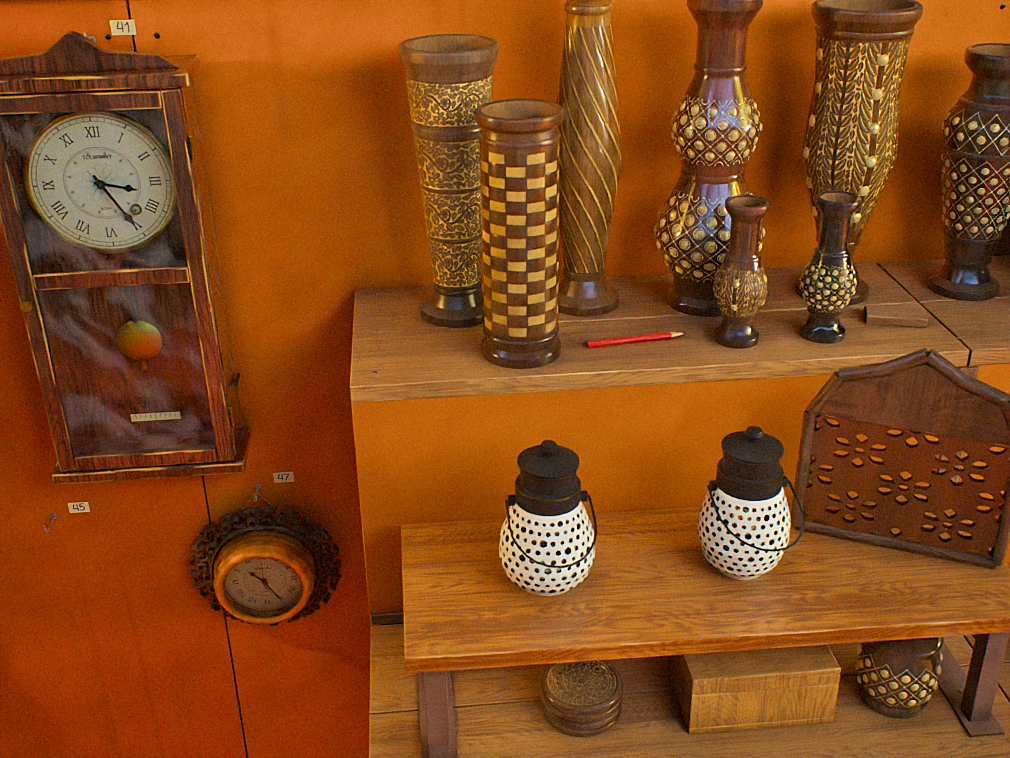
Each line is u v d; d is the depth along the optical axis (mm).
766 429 1405
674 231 1433
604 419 1376
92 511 1723
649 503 1437
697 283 1466
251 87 1464
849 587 1244
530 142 1236
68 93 1335
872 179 1422
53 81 1323
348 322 1624
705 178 1409
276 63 1454
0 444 1658
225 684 1896
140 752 1945
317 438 1704
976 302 1507
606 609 1212
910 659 1268
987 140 1408
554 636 1173
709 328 1448
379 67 1468
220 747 1957
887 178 1445
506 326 1337
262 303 1599
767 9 1482
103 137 1400
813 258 1377
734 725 1297
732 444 1209
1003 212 1465
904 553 1299
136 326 1559
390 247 1580
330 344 1637
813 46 1510
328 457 1720
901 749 1270
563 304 1492
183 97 1364
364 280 1598
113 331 1578
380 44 1455
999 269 1610
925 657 1268
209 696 1905
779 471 1214
